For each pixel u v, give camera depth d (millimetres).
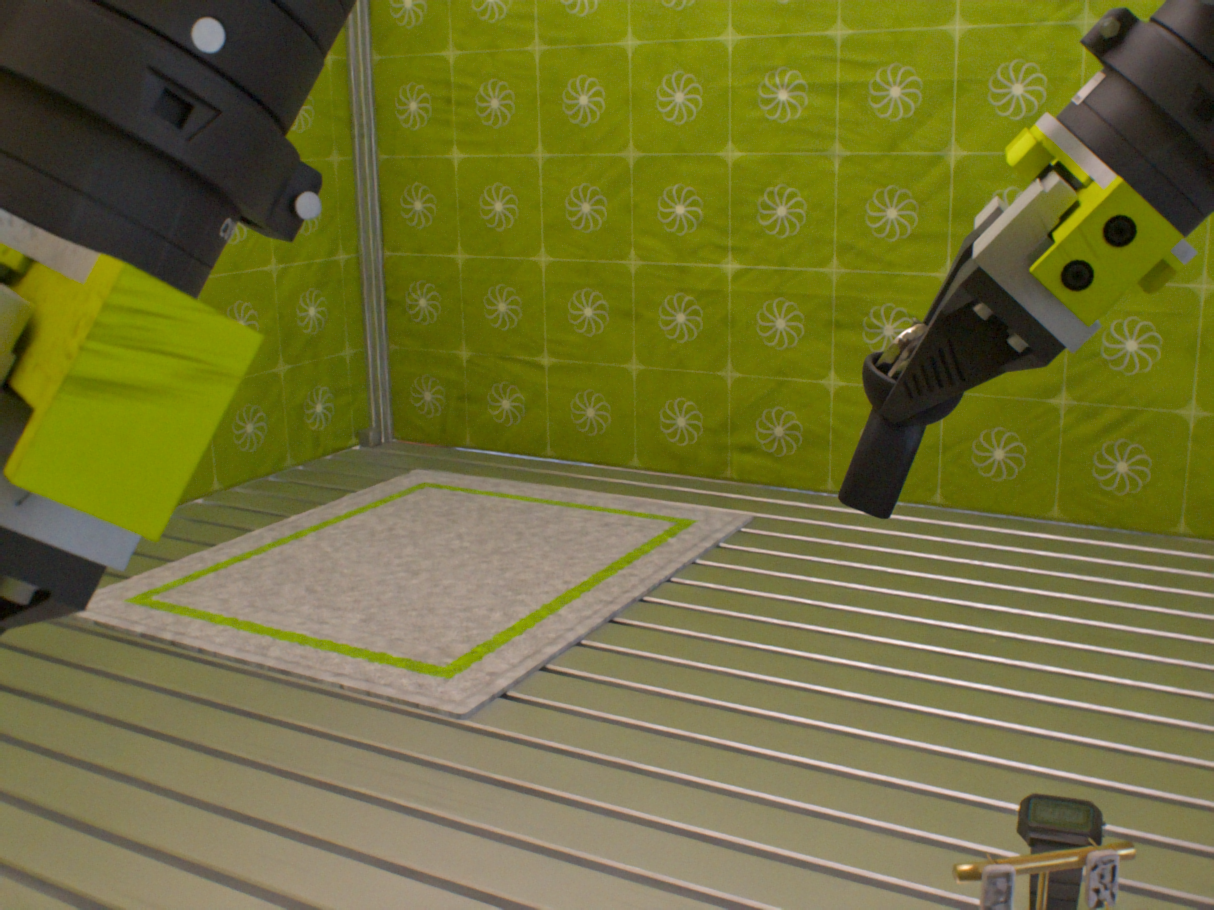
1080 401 1096
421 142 1367
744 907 587
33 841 644
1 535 197
